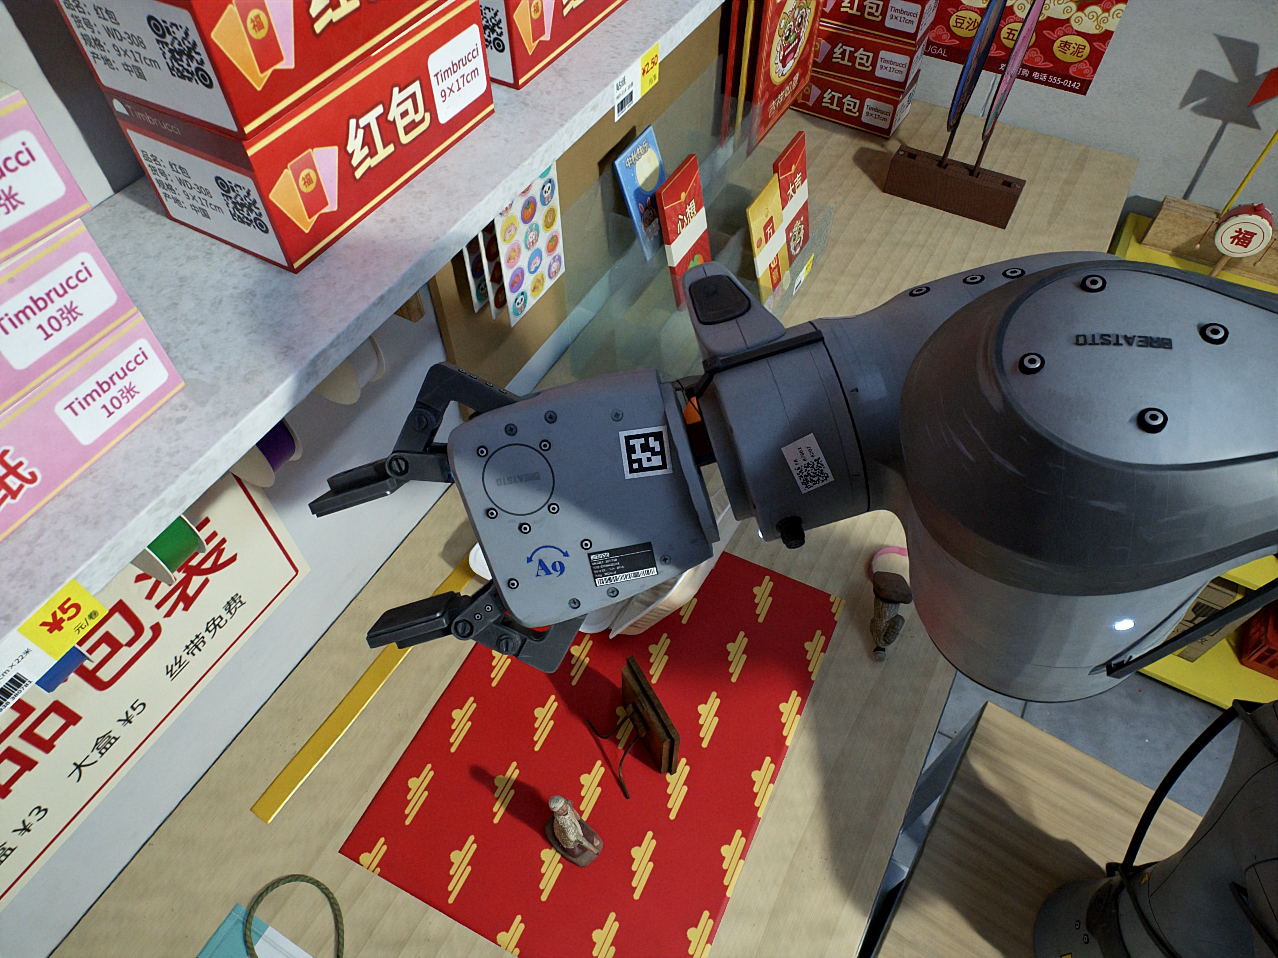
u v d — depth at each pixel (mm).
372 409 832
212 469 399
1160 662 1730
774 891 759
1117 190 1376
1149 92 1361
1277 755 556
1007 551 223
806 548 972
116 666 664
